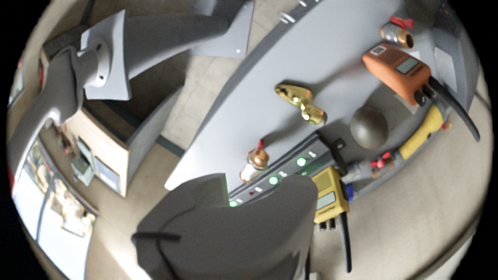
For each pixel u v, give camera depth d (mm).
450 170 127
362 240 305
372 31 142
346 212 197
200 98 1230
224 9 784
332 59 187
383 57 131
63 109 104
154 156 1326
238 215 69
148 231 53
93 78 167
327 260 350
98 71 169
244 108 251
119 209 842
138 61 240
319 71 201
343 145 274
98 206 714
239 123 269
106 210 752
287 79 215
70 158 663
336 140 272
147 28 225
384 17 117
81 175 568
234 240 53
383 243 241
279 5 750
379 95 204
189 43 455
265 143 291
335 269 306
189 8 776
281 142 286
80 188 649
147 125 786
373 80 191
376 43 152
